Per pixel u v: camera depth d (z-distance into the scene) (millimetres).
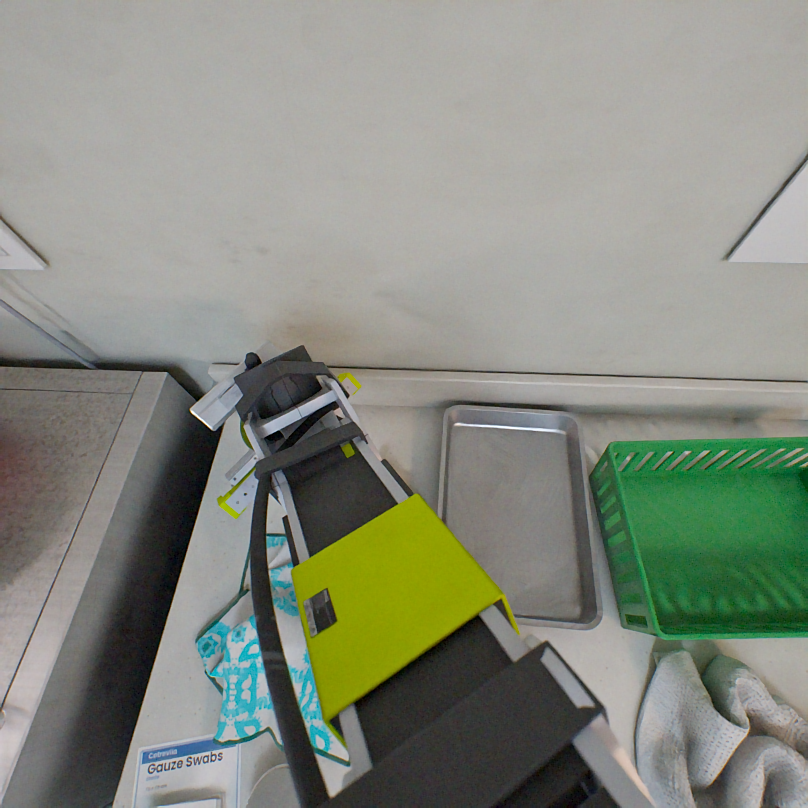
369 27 256
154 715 466
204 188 357
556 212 360
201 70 280
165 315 510
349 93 288
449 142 313
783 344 500
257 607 163
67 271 452
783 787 403
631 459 535
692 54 260
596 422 623
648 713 453
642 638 491
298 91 288
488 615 143
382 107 295
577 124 298
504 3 243
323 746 448
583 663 481
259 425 315
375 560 181
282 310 491
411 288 449
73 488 487
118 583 485
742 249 375
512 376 570
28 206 382
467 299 459
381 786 106
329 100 292
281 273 439
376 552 185
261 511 221
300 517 234
